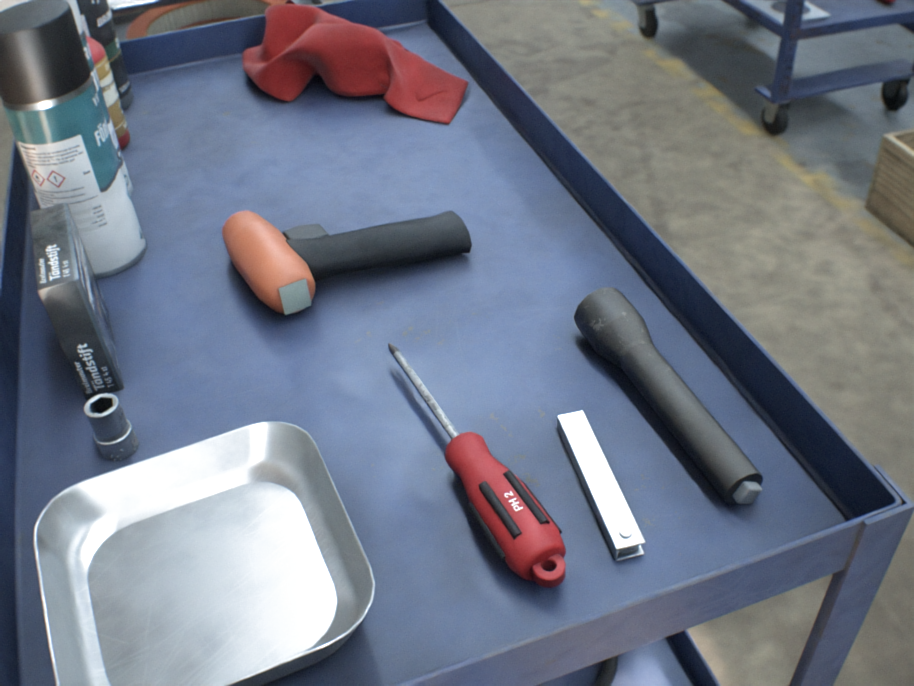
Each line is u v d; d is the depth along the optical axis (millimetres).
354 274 677
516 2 3230
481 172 782
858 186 2232
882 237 2065
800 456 525
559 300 644
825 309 1878
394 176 782
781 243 2061
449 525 497
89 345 559
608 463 527
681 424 520
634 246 670
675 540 485
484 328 624
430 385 582
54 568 450
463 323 629
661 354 597
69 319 543
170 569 465
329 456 539
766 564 433
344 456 539
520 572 455
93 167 634
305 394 580
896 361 1752
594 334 582
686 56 2836
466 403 569
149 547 476
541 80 2743
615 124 2516
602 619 410
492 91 891
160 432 559
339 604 446
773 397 540
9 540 487
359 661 438
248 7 1938
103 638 434
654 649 805
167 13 1888
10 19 572
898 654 1282
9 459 531
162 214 749
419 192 761
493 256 688
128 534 483
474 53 914
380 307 645
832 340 1805
